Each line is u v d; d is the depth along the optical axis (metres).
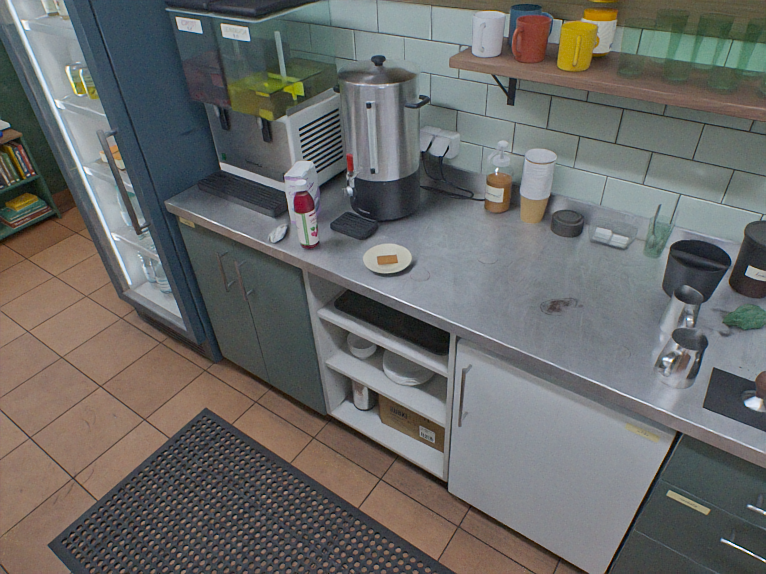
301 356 1.943
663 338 1.258
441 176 1.868
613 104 1.428
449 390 1.561
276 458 2.074
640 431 1.201
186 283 2.155
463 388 1.427
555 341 1.265
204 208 1.813
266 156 1.780
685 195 1.450
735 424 1.066
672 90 1.130
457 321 1.332
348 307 1.780
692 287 1.303
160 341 2.617
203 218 1.768
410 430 1.965
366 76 1.445
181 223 1.924
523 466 1.533
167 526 1.874
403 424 1.967
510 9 1.365
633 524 1.444
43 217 3.474
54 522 1.910
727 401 1.106
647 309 1.338
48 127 2.023
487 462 1.629
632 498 1.340
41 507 1.957
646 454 1.231
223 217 1.763
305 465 2.054
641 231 1.553
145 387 2.391
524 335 1.285
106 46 1.585
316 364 1.924
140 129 1.764
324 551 1.797
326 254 1.577
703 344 1.112
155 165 1.856
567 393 1.272
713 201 1.415
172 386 2.389
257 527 1.860
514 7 1.390
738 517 1.165
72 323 2.746
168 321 2.385
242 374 2.429
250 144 1.794
